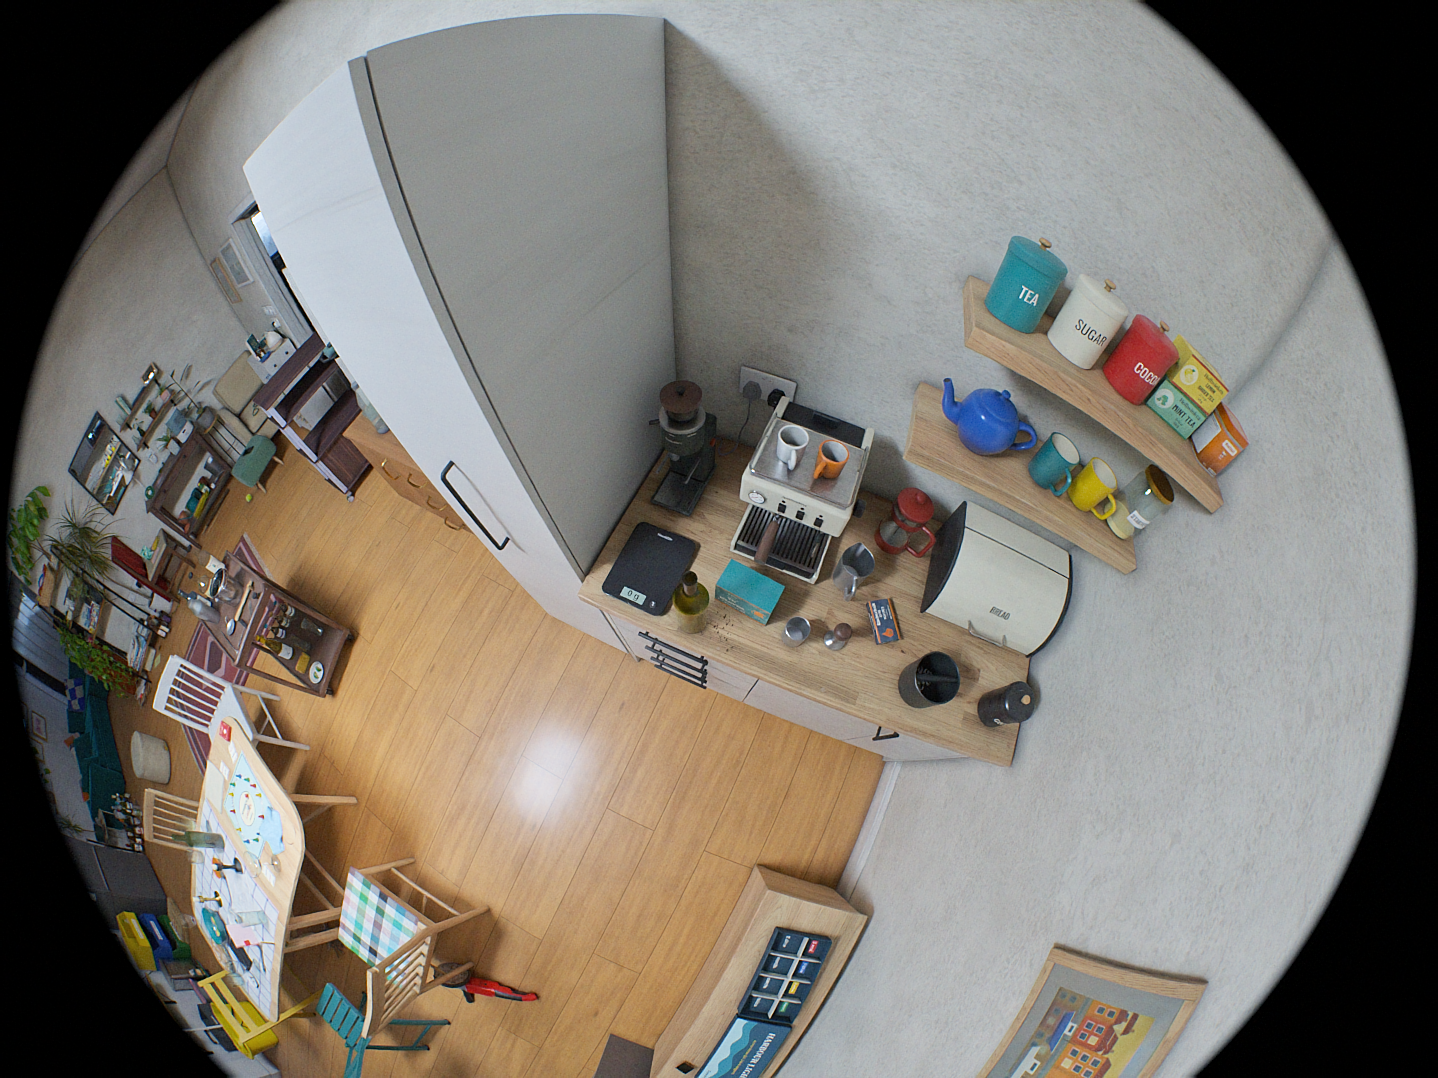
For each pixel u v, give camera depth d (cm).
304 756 153.1
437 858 142.3
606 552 110.7
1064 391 47.8
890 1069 46.4
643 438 110.6
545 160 37.7
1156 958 17.3
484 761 165.5
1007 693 82.6
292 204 23.0
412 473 152.8
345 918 87.9
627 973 126.1
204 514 219.1
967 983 52.5
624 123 44.1
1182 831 28.9
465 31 13.9
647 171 56.7
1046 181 34.8
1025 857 64.5
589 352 71.3
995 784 91.2
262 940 51.9
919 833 115.4
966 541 94.3
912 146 42.0
